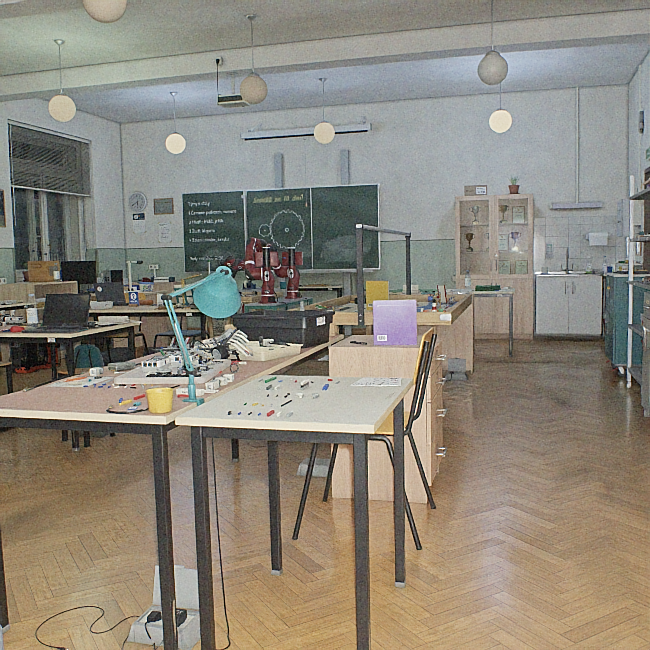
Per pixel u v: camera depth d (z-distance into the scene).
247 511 3.201
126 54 7.344
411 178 9.926
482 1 6.029
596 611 2.218
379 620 2.206
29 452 4.269
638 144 8.274
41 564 2.663
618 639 2.049
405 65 8.061
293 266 8.533
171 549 1.991
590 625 2.135
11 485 3.631
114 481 3.675
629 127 9.055
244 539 2.878
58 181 9.607
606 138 9.220
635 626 2.118
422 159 9.861
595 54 7.705
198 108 10.103
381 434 2.814
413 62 7.940
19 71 7.841
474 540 2.813
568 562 2.583
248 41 7.029
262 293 7.739
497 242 9.285
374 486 3.310
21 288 7.962
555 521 2.987
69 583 2.500
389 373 3.239
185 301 6.457
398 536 2.410
